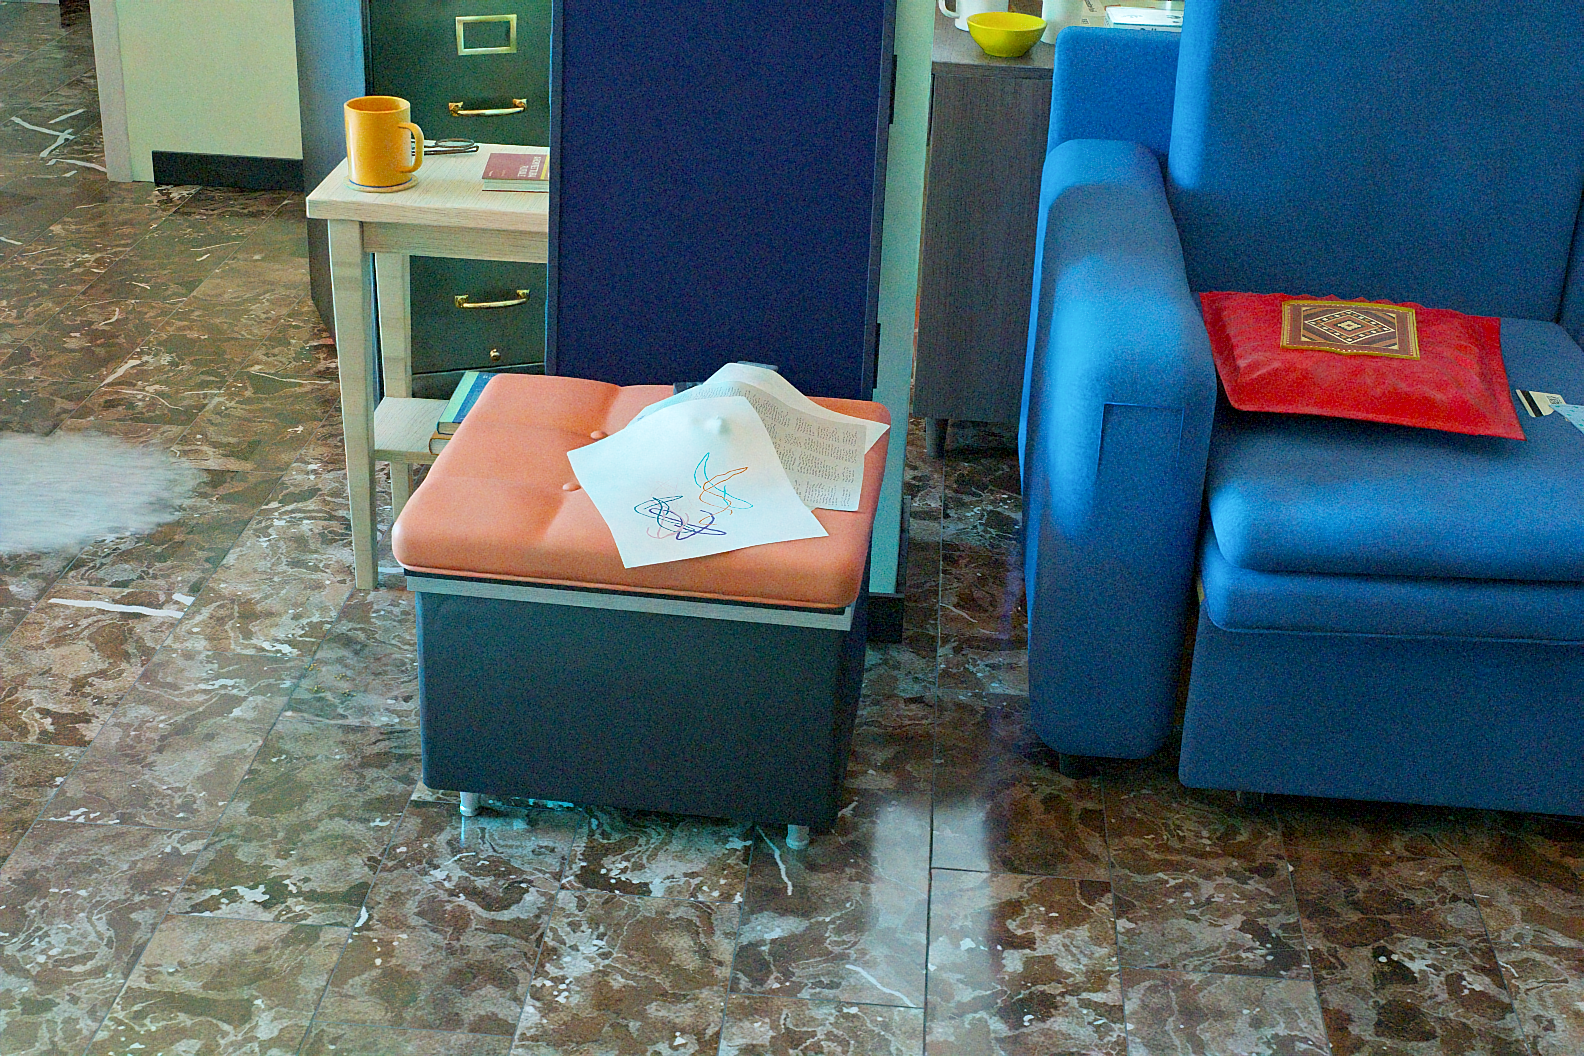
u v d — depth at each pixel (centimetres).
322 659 274.3
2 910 223.9
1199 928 228.8
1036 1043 210.6
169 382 356.5
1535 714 236.3
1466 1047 212.5
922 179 257.9
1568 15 277.2
